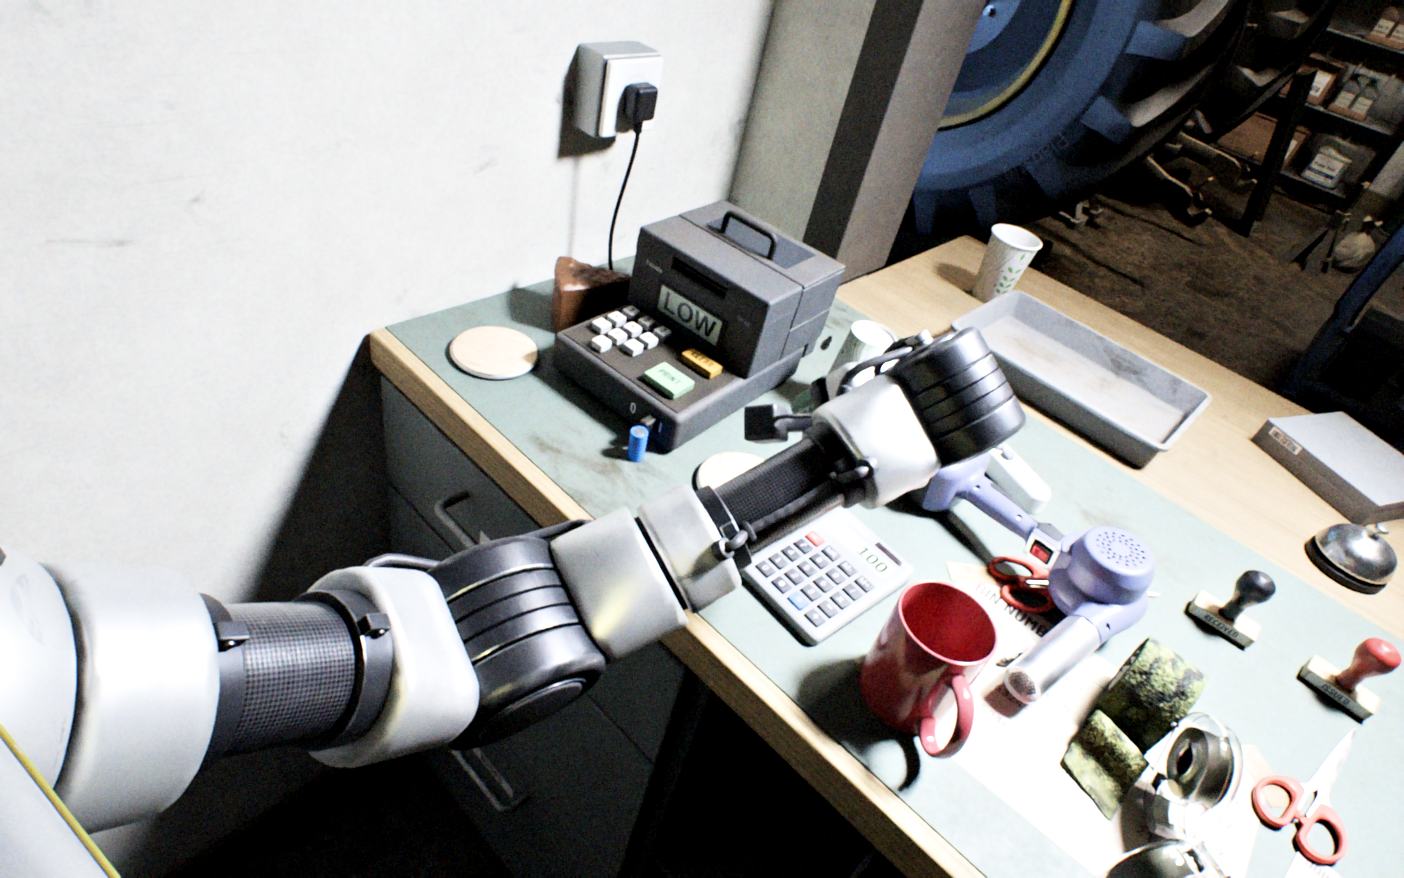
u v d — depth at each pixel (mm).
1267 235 5171
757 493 470
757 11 1088
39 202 624
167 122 656
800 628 699
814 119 1127
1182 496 990
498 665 402
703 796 985
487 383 883
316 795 1364
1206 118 4594
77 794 241
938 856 577
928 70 1064
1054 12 3349
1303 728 741
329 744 343
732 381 890
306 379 894
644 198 1135
